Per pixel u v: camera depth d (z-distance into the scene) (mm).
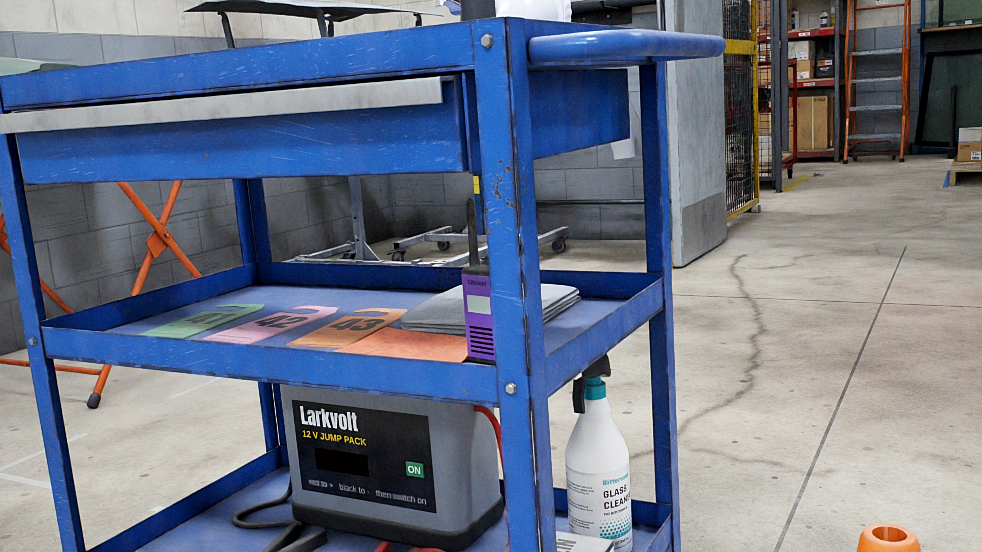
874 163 8233
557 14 1238
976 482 1879
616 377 2723
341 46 908
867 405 2351
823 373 2624
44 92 1127
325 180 5227
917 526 1718
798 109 8723
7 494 2179
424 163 886
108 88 1074
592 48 829
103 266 3919
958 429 2156
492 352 1028
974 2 8328
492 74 833
